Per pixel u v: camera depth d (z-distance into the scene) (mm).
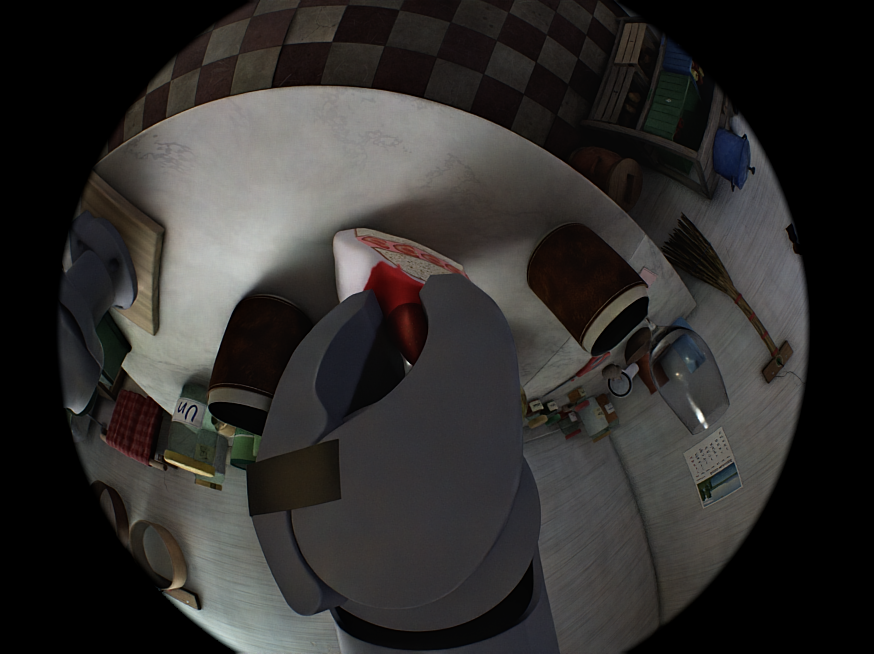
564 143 728
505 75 481
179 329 147
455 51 394
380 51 361
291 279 159
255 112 62
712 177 234
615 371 510
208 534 224
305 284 167
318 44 267
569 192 149
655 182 568
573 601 274
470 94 553
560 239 162
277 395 56
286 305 163
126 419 210
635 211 726
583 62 357
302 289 169
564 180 140
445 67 452
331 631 162
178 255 101
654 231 650
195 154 59
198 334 162
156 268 90
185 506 236
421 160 119
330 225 138
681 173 413
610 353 435
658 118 278
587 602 254
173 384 203
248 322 135
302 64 316
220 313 157
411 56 399
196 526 216
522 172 133
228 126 59
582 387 615
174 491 241
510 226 168
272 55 228
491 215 158
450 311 72
